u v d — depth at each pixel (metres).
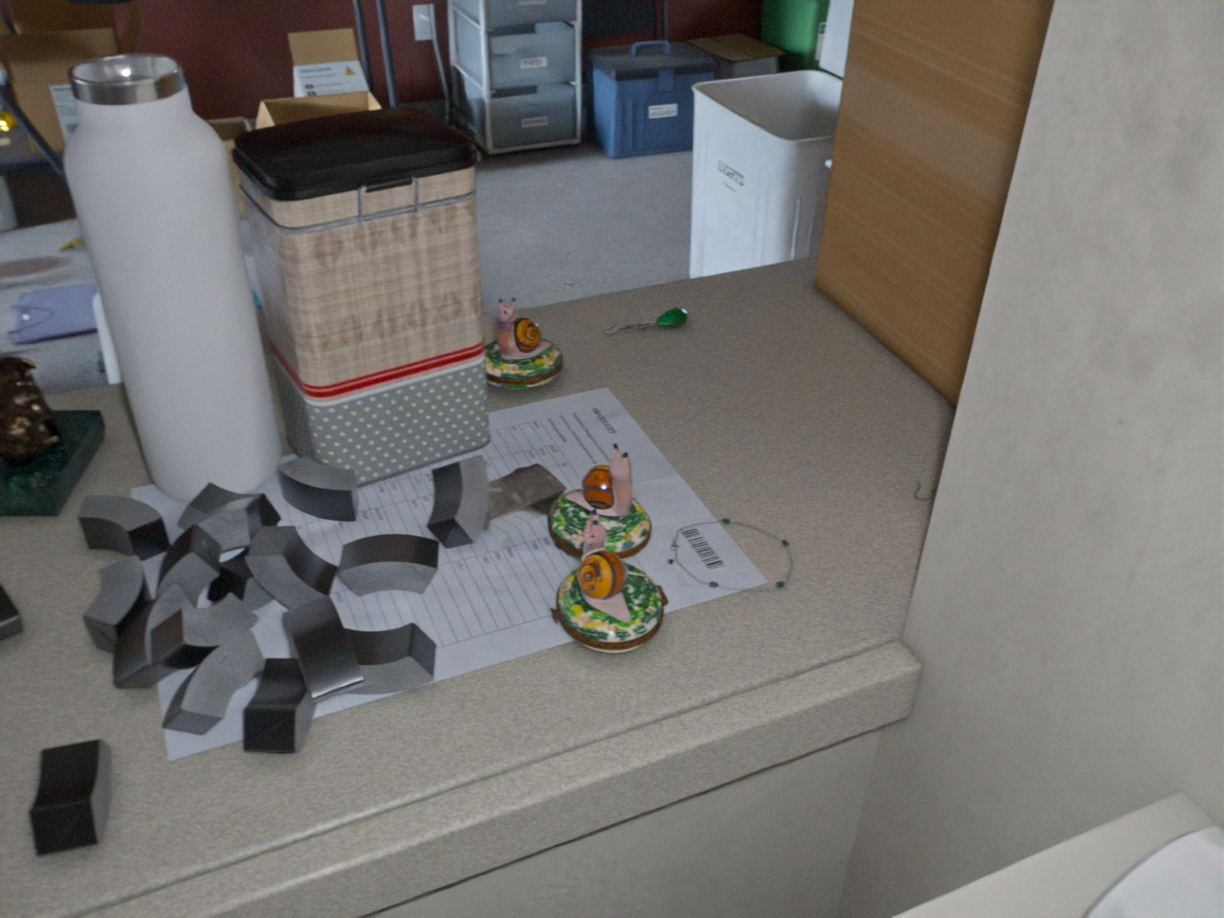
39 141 2.274
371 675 0.492
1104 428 0.390
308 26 3.602
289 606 0.532
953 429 0.468
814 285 0.858
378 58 3.749
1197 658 0.374
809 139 2.250
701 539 0.597
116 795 0.452
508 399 0.710
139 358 0.551
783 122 2.699
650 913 0.583
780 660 0.524
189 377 0.557
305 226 0.533
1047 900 0.356
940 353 0.718
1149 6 0.336
